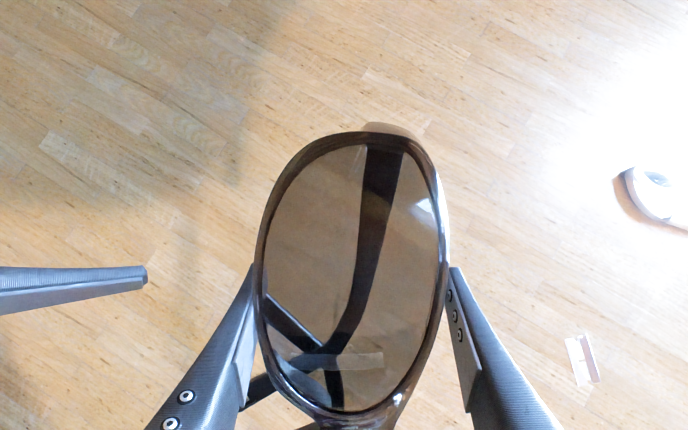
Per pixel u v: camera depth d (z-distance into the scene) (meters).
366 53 0.416
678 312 0.369
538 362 0.367
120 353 0.380
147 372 0.377
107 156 0.409
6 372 0.382
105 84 0.420
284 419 0.367
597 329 0.369
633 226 0.382
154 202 0.400
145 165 0.406
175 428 0.082
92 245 0.396
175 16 0.429
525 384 0.093
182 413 0.085
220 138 0.408
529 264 0.380
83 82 0.422
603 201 0.386
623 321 0.370
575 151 0.394
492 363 0.098
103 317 0.386
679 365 0.363
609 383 0.362
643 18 0.411
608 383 0.362
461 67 0.410
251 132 0.408
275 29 0.423
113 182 0.405
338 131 0.405
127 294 0.388
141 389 0.375
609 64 0.405
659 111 0.397
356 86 0.411
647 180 0.370
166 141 0.409
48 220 0.401
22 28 0.433
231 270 0.388
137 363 0.379
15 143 0.414
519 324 0.372
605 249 0.379
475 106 0.404
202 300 0.385
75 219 0.401
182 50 0.423
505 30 0.414
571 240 0.382
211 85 0.416
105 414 0.373
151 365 0.378
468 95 0.406
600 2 0.415
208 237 0.394
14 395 0.378
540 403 0.088
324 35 0.420
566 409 0.360
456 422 0.362
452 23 0.417
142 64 0.422
